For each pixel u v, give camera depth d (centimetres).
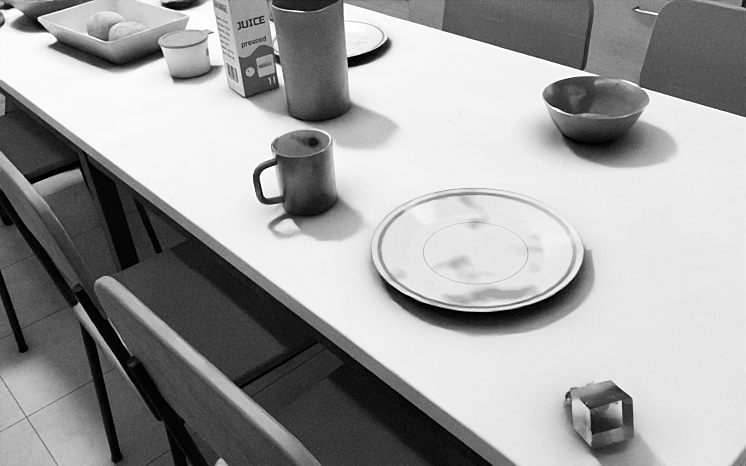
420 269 84.0
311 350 181.8
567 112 113.8
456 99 124.5
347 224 94.2
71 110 130.8
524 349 73.1
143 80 140.9
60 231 84.7
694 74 131.8
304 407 106.3
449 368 71.6
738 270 81.5
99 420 166.8
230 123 122.1
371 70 137.9
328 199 96.4
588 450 62.4
